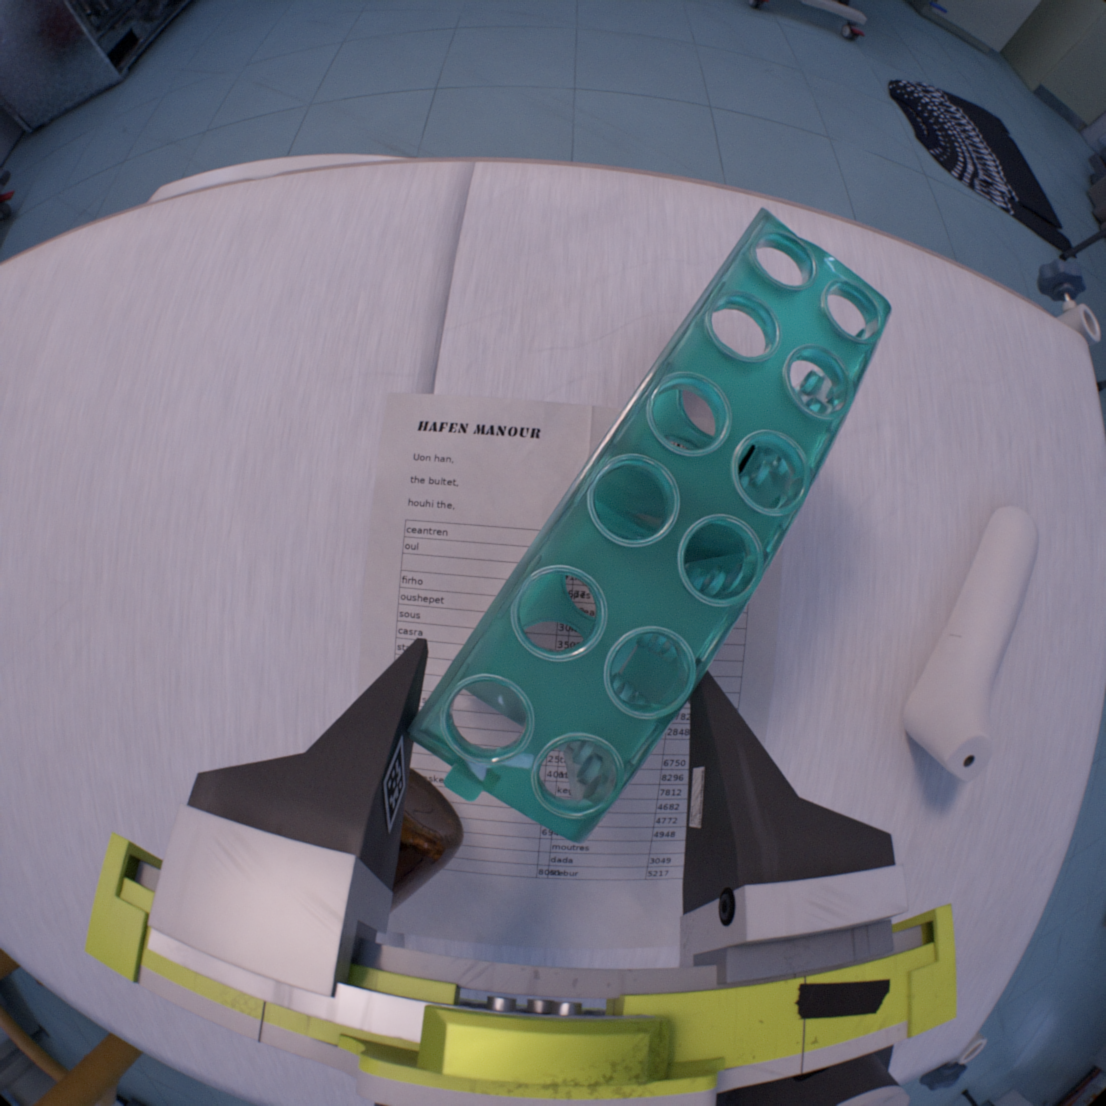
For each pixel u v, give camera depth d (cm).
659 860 20.8
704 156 87.9
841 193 88.7
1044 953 76.0
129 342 21.8
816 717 21.6
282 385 21.9
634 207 23.1
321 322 22.2
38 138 86.8
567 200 23.1
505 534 21.7
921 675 21.8
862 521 22.3
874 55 96.0
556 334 22.5
